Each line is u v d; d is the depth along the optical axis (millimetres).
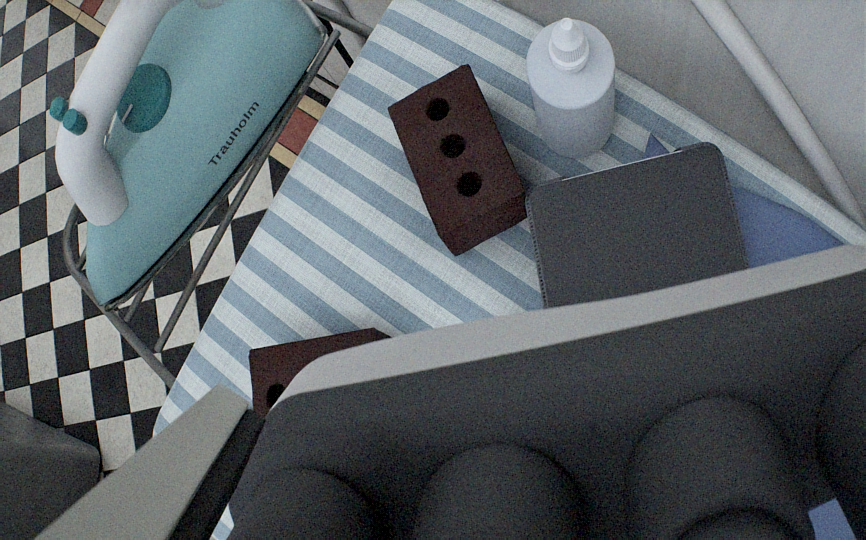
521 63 448
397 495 78
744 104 431
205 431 57
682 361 72
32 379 1524
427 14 469
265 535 68
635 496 65
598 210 376
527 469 69
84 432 1466
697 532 55
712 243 358
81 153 391
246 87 452
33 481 1211
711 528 54
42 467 1238
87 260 456
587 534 75
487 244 434
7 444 1151
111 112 397
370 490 79
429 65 462
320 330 447
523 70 447
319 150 468
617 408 72
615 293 366
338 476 79
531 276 425
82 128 382
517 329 94
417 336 102
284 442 82
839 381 67
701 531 55
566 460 73
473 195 400
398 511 79
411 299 438
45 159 1625
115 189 427
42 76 1679
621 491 73
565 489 70
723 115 465
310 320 450
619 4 428
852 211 429
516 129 442
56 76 1664
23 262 1587
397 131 403
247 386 452
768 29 343
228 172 484
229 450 58
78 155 390
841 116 360
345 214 457
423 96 404
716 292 86
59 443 1333
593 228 375
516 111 444
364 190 457
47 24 1712
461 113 398
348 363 99
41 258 1573
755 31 353
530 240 428
